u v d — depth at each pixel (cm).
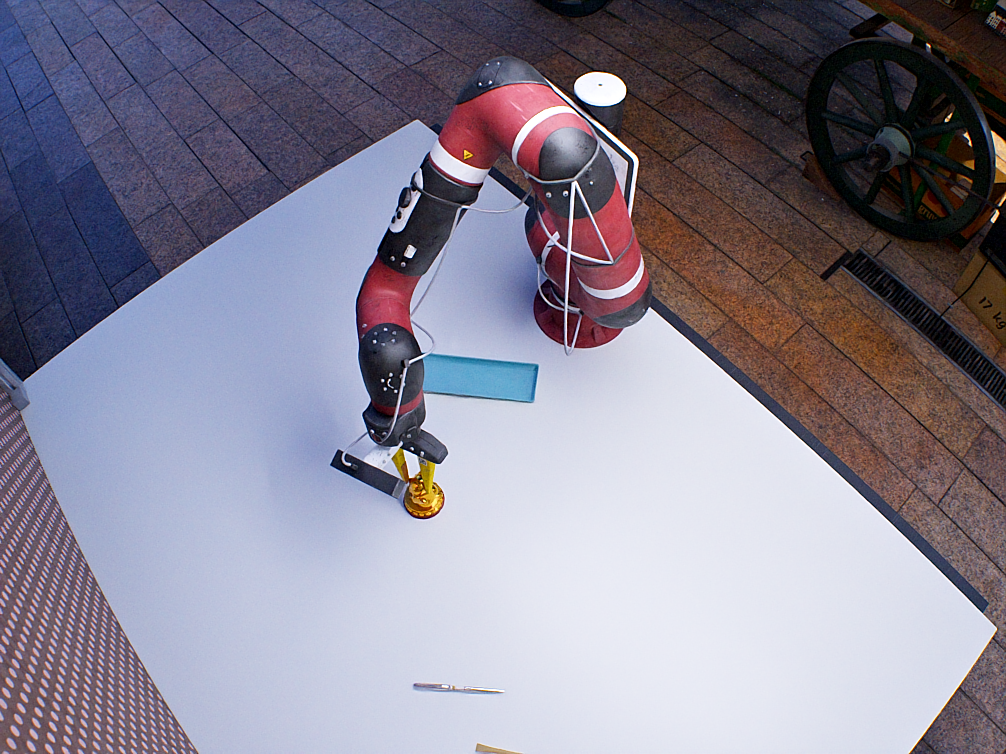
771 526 138.8
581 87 113.2
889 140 248.5
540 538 139.0
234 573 135.6
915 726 116.2
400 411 114.3
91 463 147.6
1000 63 185.0
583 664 126.6
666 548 137.3
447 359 158.2
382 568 136.4
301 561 137.0
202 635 129.0
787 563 134.8
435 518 141.4
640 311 123.8
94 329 166.2
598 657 127.1
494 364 157.5
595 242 101.3
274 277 172.3
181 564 136.3
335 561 137.1
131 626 129.3
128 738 94.1
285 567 136.4
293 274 172.6
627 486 144.0
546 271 132.5
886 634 126.1
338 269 172.9
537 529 140.0
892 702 119.1
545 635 129.5
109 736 88.5
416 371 110.5
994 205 223.1
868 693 120.5
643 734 119.6
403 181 187.3
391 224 110.7
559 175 89.6
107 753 83.8
